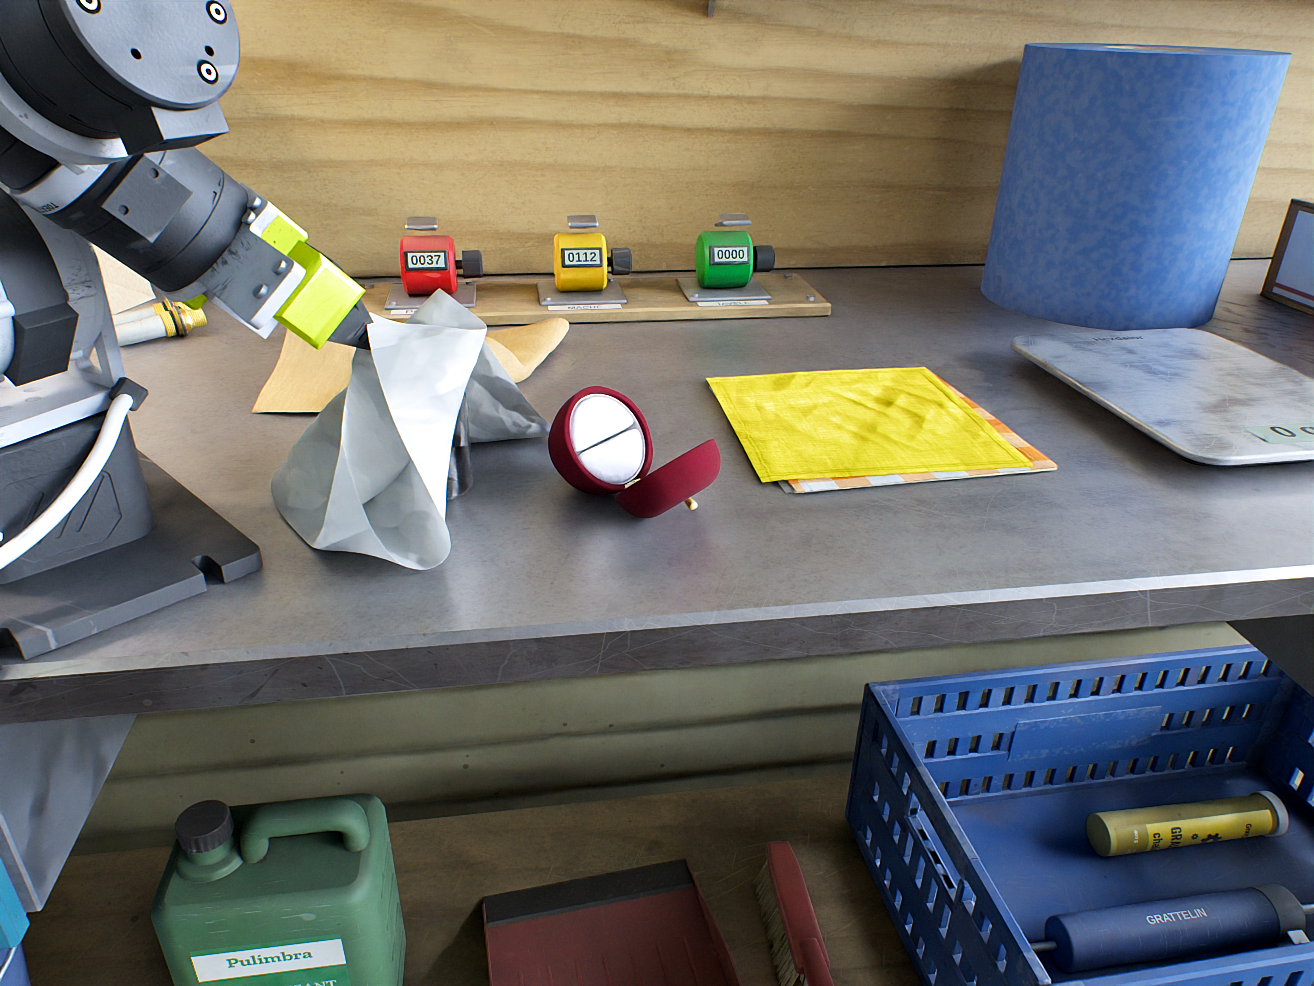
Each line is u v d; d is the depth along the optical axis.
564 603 0.418
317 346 0.355
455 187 0.857
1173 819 1.130
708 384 0.660
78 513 0.417
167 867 0.849
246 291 0.346
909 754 0.990
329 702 1.210
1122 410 0.587
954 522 0.491
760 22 0.834
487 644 0.400
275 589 0.424
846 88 0.872
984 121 0.906
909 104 0.887
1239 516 0.503
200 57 0.292
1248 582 0.454
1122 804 1.213
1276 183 0.985
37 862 0.467
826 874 1.121
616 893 1.083
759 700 1.313
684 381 0.664
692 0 0.817
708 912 1.040
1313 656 0.633
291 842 0.872
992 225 0.869
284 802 0.916
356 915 0.833
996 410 0.629
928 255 0.961
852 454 0.552
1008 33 0.872
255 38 0.778
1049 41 0.881
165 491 0.482
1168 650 1.399
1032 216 0.797
